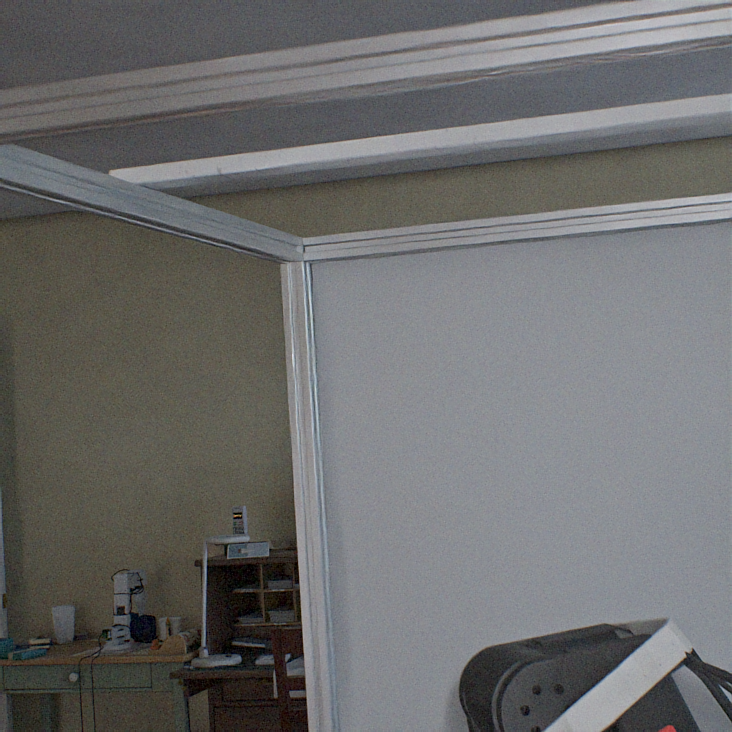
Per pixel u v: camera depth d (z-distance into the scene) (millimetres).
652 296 1723
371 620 1809
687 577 1703
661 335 1719
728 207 1679
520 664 895
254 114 4520
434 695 1784
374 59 940
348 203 5747
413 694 1791
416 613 1793
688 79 4423
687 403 1709
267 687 5244
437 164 5550
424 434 1796
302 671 4874
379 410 1813
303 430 1816
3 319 6155
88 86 989
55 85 996
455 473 1784
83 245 6061
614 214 1713
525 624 1755
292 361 1815
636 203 1702
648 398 1721
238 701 5274
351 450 1822
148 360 5965
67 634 5809
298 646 4670
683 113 1249
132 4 3338
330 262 1837
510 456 1766
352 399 1823
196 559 5883
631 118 1262
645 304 1725
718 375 1700
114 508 5989
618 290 1735
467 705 944
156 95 982
